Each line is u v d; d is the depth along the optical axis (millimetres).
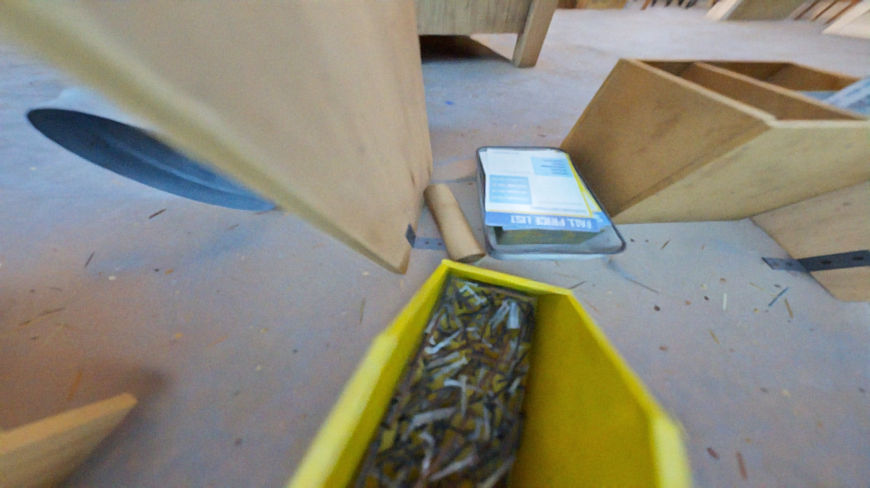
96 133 189
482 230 273
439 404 155
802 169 177
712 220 290
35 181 313
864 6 1408
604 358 102
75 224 264
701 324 205
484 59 837
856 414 164
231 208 274
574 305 145
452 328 193
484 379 165
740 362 185
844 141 146
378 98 118
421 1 582
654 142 202
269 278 224
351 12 85
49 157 351
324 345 185
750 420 160
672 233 278
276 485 135
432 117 486
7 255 233
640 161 217
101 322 193
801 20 2186
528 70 752
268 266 233
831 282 230
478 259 238
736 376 178
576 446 97
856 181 204
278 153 59
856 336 201
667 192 203
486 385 158
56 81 571
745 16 1959
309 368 174
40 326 189
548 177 258
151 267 229
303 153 68
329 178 82
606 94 253
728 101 151
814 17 2223
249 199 290
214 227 266
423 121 239
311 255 243
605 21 1720
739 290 228
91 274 222
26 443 107
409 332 114
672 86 183
